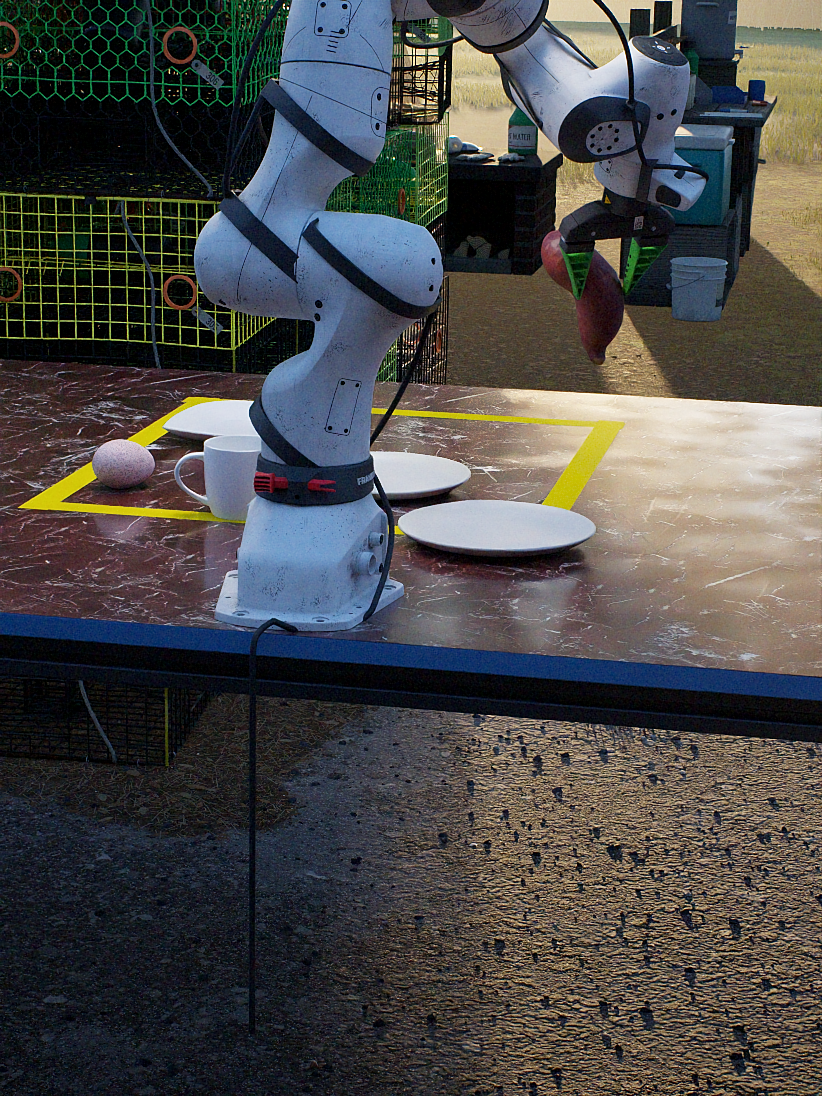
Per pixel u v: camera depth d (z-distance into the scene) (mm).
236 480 2687
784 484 2942
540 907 3945
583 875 4081
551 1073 3376
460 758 4638
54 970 3671
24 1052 3405
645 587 2472
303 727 4791
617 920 3900
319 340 2321
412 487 2848
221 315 5618
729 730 2230
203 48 5498
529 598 2423
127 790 4431
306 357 2335
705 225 10037
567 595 2437
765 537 2685
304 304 2324
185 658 2322
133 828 4248
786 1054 3448
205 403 3229
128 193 4906
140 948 3756
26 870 4051
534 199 10885
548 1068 3391
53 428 3172
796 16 38805
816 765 4640
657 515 2774
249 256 2323
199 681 2325
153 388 3453
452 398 3427
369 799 4412
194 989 3611
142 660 2342
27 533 2635
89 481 2880
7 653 2370
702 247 10062
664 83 2702
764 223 13089
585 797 4445
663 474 2982
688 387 8403
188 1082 3328
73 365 3615
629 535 2681
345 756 4635
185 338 5783
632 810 4385
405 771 4561
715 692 2214
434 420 3274
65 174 5158
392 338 2339
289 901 3947
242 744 4686
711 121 10538
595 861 4143
